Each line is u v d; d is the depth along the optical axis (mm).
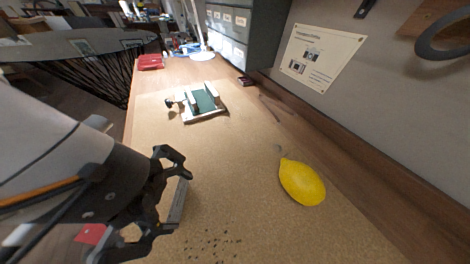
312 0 301
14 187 62
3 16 1551
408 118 229
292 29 370
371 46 240
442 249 201
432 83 196
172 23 2134
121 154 110
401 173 248
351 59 273
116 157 104
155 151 178
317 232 207
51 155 71
